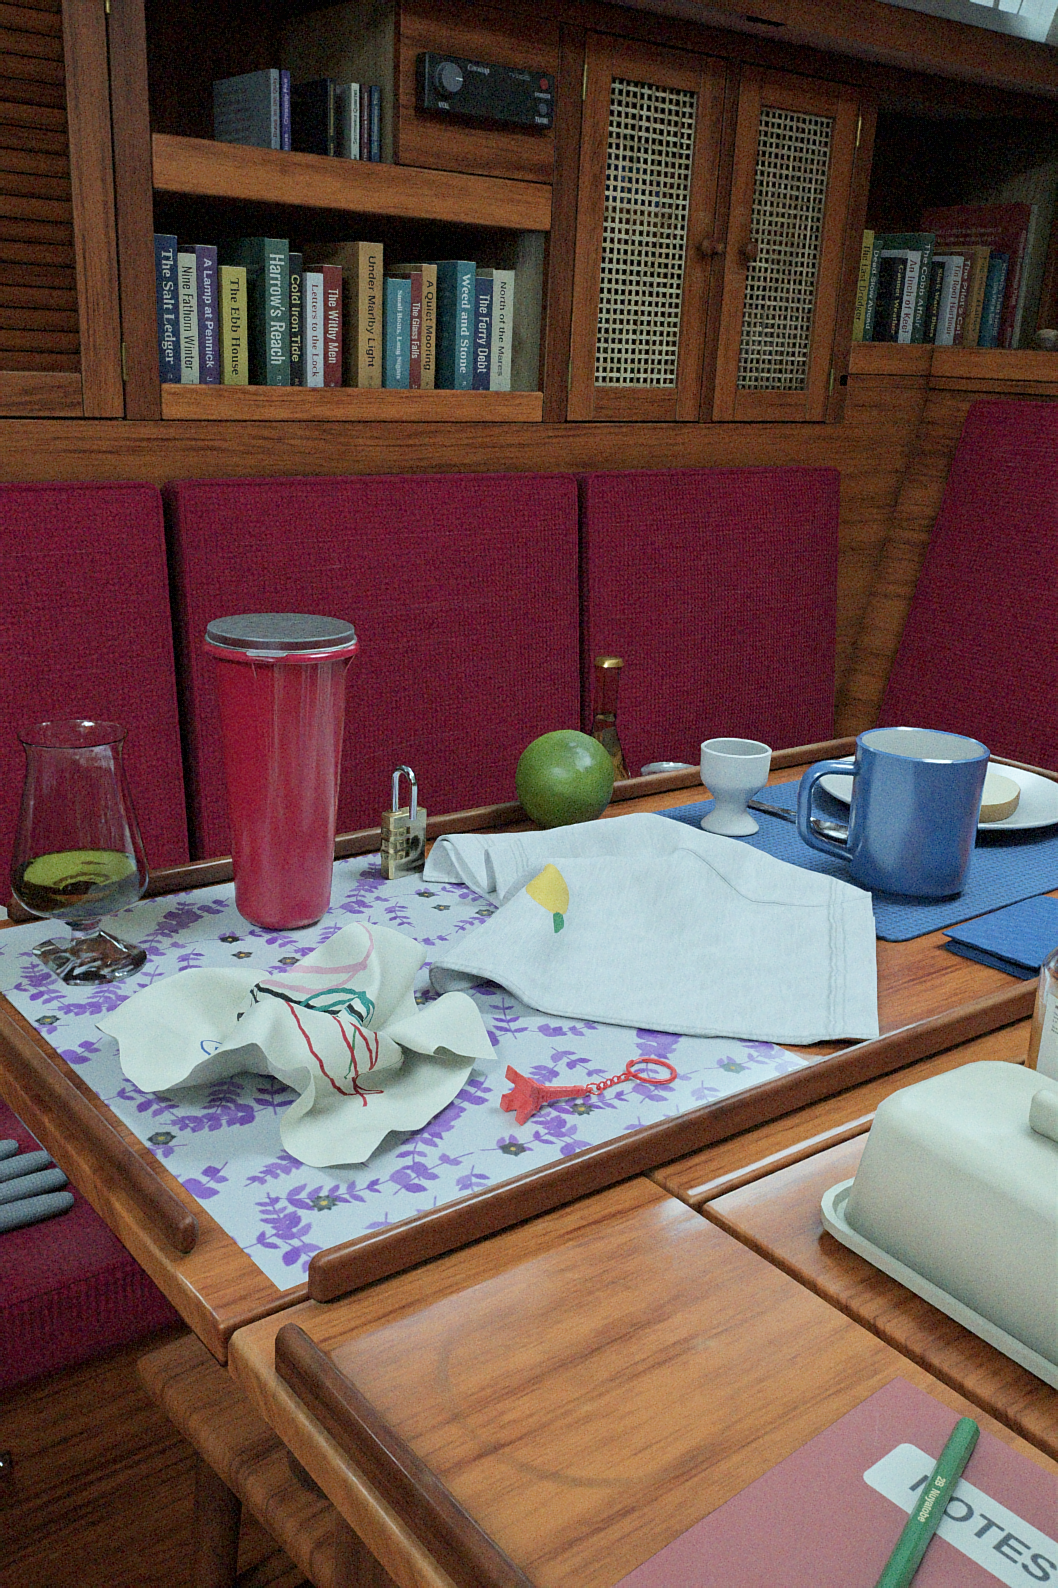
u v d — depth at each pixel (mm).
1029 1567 408
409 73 1675
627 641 2001
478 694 1849
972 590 2199
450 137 1728
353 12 1724
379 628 1742
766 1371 494
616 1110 656
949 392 2349
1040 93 2321
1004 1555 412
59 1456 1059
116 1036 655
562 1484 442
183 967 782
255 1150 612
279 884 818
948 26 2016
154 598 1579
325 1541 822
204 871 898
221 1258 541
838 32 1897
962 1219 521
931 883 905
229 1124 631
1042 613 2102
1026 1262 500
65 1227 1054
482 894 899
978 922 867
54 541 1498
